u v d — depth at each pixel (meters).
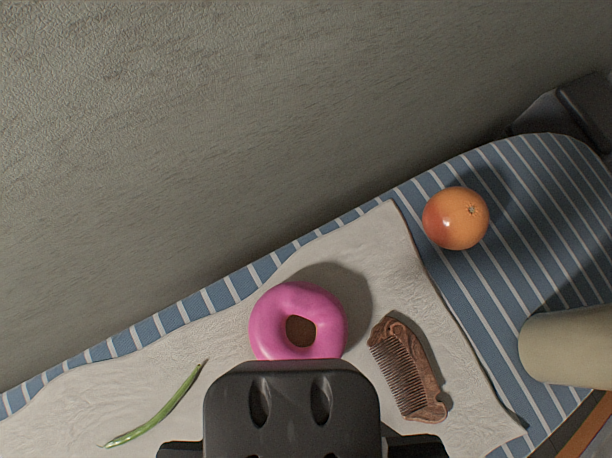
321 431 0.078
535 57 0.576
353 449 0.077
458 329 0.356
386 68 0.368
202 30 0.209
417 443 0.138
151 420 0.303
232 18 0.212
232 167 0.395
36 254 0.326
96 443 0.300
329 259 0.375
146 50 0.200
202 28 0.208
